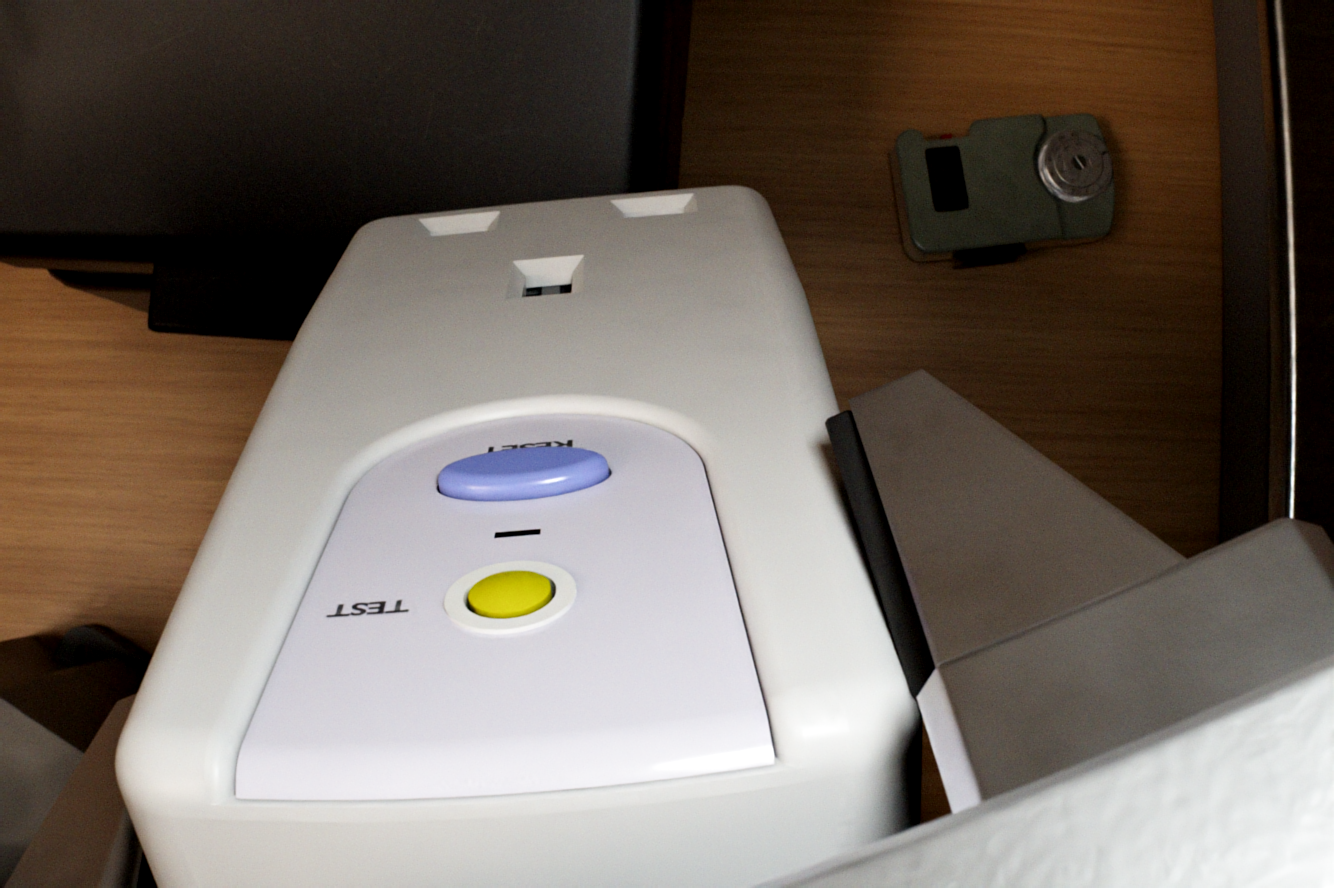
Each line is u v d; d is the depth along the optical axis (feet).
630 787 0.224
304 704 0.242
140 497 1.122
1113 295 1.118
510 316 0.413
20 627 1.117
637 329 0.395
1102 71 1.129
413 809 0.222
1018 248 1.069
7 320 1.134
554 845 0.226
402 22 0.738
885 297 1.121
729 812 0.227
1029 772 0.181
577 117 0.745
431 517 0.306
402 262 0.474
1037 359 1.116
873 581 0.266
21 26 0.743
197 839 0.227
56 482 1.124
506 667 0.250
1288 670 0.174
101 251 0.772
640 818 0.225
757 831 0.229
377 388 0.369
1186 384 1.112
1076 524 0.232
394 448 0.339
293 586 0.277
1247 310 1.030
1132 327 1.116
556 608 0.265
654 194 0.528
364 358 0.391
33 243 0.770
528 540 0.293
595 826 0.225
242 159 0.755
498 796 0.224
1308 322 0.910
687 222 0.490
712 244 0.464
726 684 0.240
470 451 0.336
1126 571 0.218
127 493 1.122
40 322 1.133
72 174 0.759
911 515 0.255
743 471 0.308
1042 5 1.133
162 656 0.255
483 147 0.749
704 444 0.325
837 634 0.246
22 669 1.027
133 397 1.127
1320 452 0.905
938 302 1.120
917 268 1.122
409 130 0.749
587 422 0.346
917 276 1.121
